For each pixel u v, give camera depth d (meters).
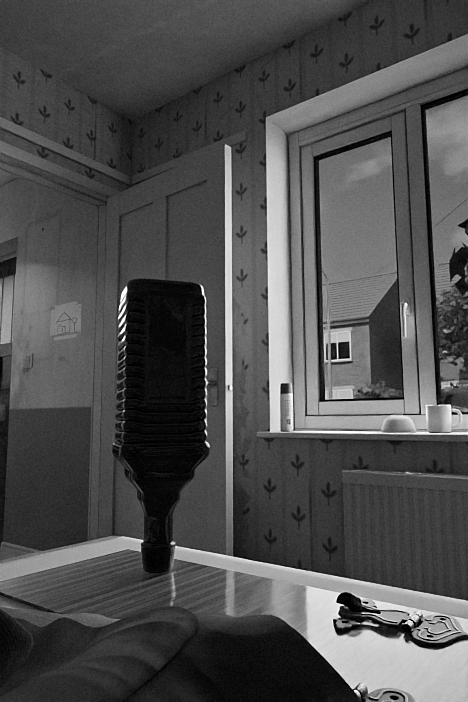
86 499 2.860
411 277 2.102
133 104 2.792
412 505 1.729
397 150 2.191
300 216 2.433
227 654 0.246
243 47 2.370
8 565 0.509
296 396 2.350
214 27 2.248
